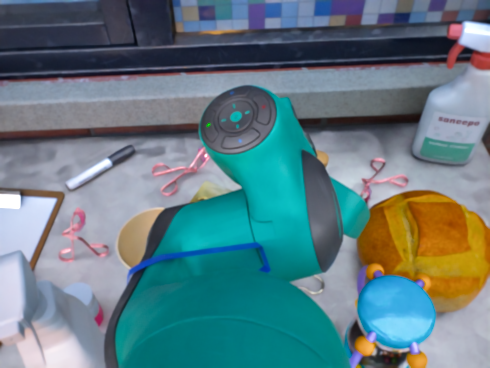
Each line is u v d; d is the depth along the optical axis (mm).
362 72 862
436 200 694
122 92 838
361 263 738
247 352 173
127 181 851
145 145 907
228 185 841
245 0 813
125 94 834
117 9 782
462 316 680
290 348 184
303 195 415
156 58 849
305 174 424
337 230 421
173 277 367
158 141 914
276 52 851
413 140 869
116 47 833
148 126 942
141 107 845
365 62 870
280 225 408
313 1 820
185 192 833
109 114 854
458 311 685
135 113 855
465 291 626
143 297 290
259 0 814
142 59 849
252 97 415
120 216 802
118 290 715
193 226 433
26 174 865
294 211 407
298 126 455
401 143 900
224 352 172
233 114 415
